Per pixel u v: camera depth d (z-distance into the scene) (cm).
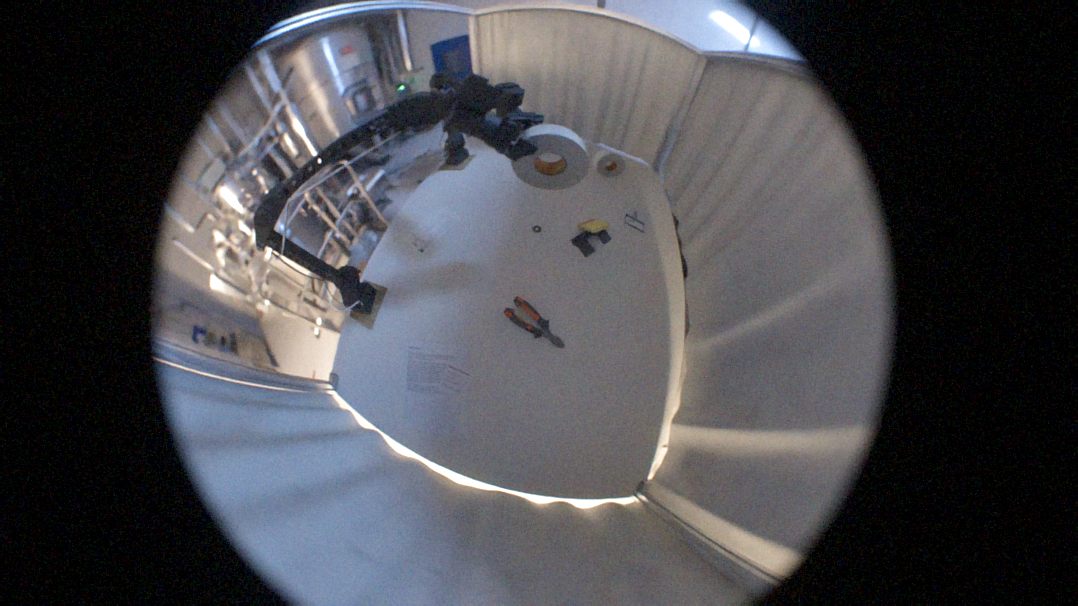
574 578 8.7
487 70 53.7
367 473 25.5
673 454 41.1
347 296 46.6
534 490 44.0
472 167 84.3
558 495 43.1
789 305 11.9
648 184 84.8
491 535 21.4
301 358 125.7
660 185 86.1
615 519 29.3
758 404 16.4
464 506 31.5
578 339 58.8
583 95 64.1
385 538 9.7
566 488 43.9
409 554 8.8
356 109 93.5
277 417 13.1
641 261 67.5
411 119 16.4
